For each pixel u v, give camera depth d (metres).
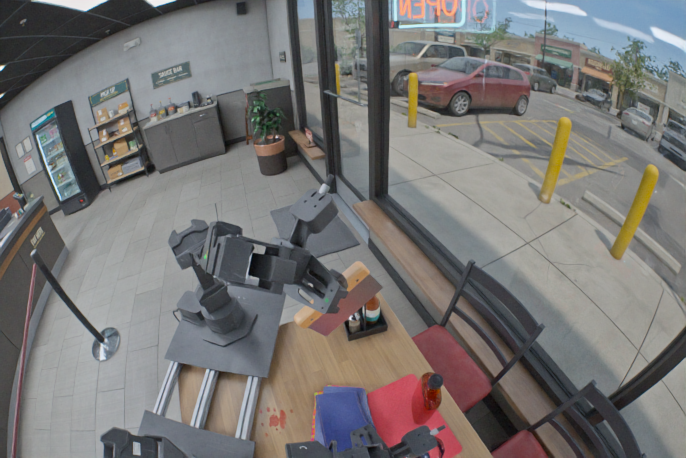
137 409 1.158
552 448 0.632
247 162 3.978
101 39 2.467
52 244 2.078
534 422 0.743
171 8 2.713
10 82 1.204
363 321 0.880
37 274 1.678
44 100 2.358
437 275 1.416
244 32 3.699
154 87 3.535
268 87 3.257
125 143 3.618
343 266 2.155
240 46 3.826
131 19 2.352
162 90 3.650
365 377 0.727
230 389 0.691
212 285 0.729
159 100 3.722
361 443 0.406
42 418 0.799
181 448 0.495
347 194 2.717
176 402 1.253
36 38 0.914
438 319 1.554
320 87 2.360
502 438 1.042
